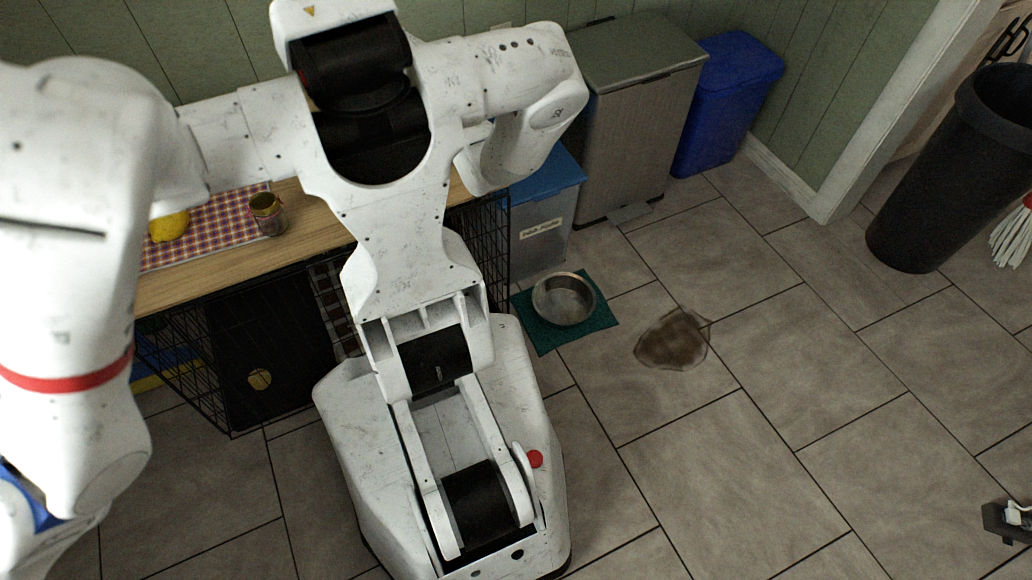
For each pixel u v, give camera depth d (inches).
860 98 72.16
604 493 62.55
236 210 52.06
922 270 78.47
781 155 87.29
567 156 68.43
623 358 72.09
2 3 46.60
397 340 34.23
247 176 23.60
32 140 11.24
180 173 20.15
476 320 35.34
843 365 71.37
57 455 16.88
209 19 54.08
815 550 59.16
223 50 56.72
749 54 79.47
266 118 22.60
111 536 60.25
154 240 48.35
